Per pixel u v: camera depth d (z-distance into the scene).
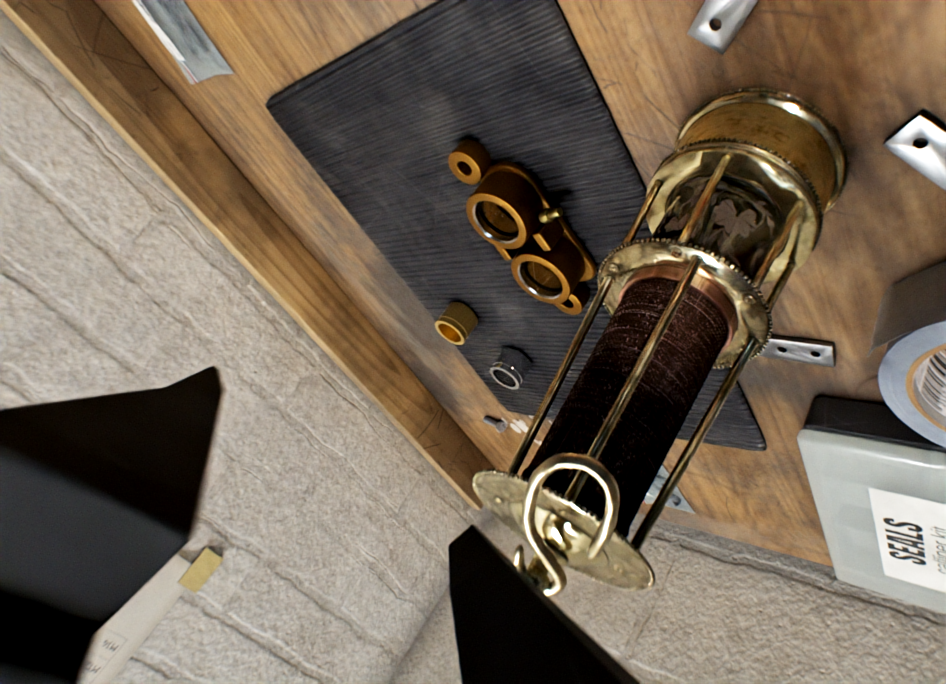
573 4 0.311
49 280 0.544
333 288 0.711
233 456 0.661
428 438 0.816
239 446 0.665
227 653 0.666
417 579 0.840
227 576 0.662
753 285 0.242
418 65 0.391
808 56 0.271
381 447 0.790
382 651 0.805
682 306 0.248
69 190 0.551
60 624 0.070
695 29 0.284
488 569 0.170
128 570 0.069
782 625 0.621
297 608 0.720
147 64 0.571
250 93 0.521
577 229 0.426
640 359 0.226
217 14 0.466
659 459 0.231
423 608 0.849
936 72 0.250
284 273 0.670
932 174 0.276
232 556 0.665
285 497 0.704
